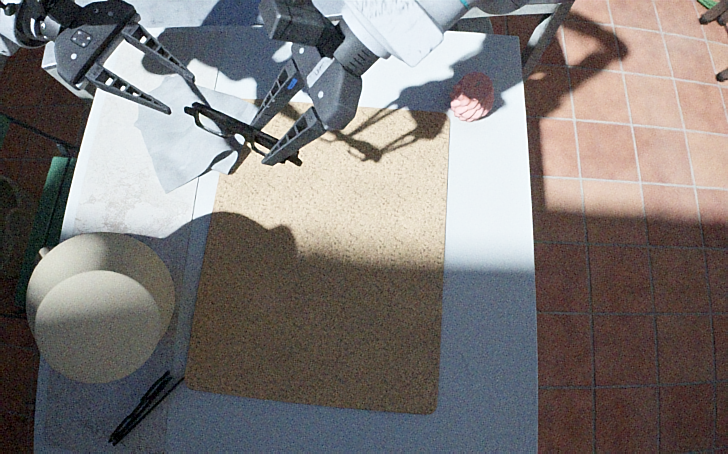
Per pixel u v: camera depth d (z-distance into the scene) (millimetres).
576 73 1521
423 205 631
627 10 1607
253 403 562
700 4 1634
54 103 1493
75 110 1483
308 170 645
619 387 1236
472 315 594
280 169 646
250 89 687
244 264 608
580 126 1463
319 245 615
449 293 602
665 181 1411
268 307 592
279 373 569
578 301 1304
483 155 657
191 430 552
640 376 1241
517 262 613
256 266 607
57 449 538
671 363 1250
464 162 654
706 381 1234
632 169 1421
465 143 662
